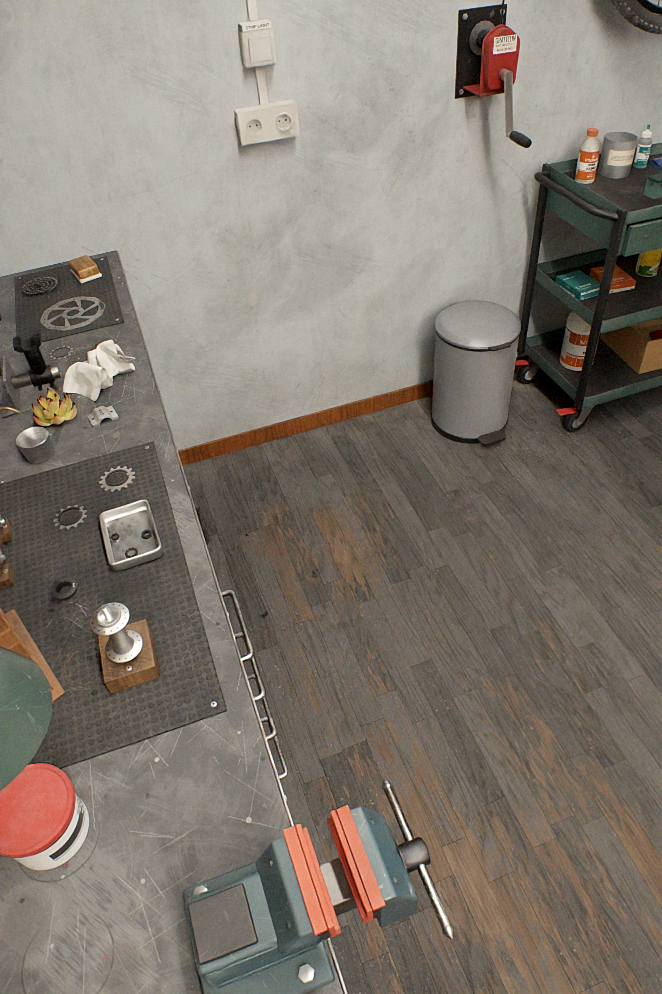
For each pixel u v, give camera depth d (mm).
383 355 2519
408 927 1441
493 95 2007
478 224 2287
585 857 1515
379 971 1387
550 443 2487
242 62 1725
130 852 790
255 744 875
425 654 1909
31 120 1648
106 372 1399
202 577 1073
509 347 2254
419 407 2678
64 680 953
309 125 1888
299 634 1981
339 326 2368
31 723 476
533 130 2126
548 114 2106
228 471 2487
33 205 1778
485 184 2196
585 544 2148
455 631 1955
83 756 873
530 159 2190
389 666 1890
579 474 2366
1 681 464
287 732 1772
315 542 2223
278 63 1755
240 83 1757
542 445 2482
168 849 790
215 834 799
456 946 1410
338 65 1808
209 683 937
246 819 809
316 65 1790
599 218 2021
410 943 1420
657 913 1425
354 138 1955
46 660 978
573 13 1921
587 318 2218
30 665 511
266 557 2192
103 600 1048
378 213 2137
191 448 2484
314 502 2351
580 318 2424
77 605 1044
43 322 1654
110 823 814
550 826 1567
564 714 1758
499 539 2184
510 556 2133
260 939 643
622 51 2047
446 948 1409
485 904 1463
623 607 1975
